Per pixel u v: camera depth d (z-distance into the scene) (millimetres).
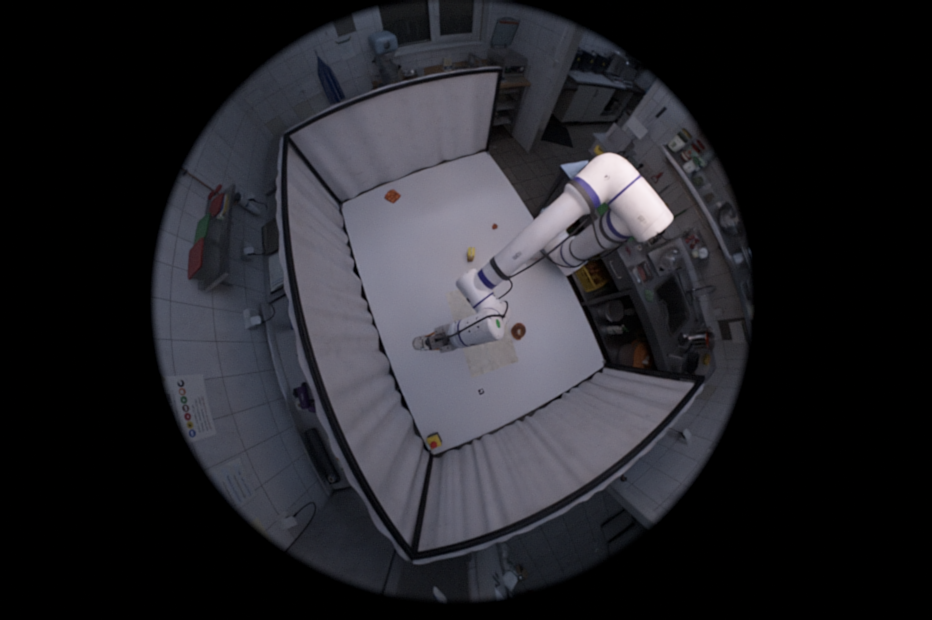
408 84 707
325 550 428
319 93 1398
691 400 433
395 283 1179
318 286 690
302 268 642
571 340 1111
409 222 1258
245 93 922
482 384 1069
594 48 1492
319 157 892
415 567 394
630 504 625
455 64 1638
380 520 404
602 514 1502
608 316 1610
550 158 2423
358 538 505
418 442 958
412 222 1258
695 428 732
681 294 1142
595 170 393
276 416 860
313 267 716
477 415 1035
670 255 950
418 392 1061
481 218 1263
